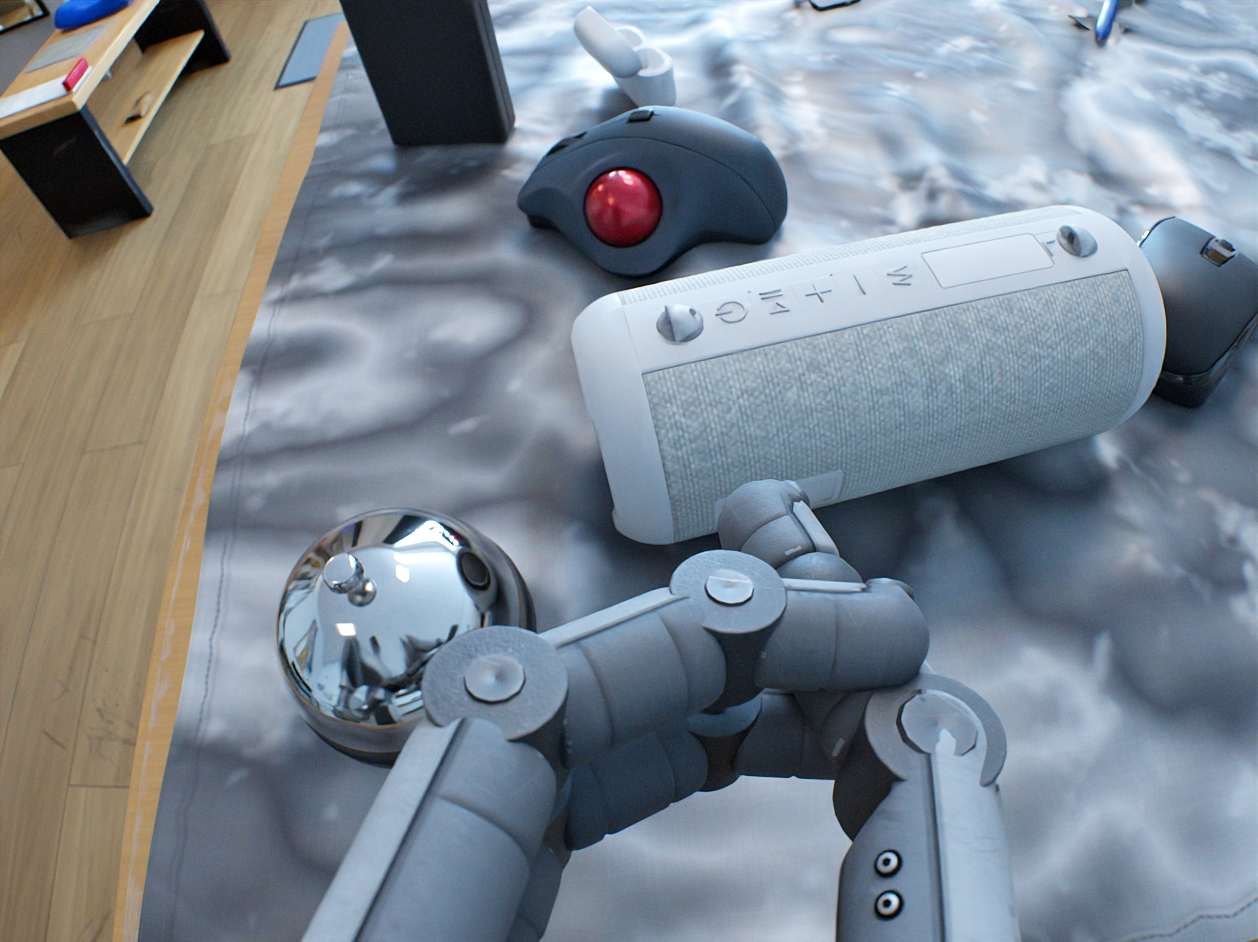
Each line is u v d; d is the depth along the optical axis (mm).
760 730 114
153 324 1795
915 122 367
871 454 212
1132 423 266
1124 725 211
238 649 258
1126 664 221
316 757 235
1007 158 355
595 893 202
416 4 331
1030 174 347
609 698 91
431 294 343
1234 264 263
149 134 2361
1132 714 212
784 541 129
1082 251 206
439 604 212
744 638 98
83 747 1212
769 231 324
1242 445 255
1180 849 188
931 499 258
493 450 291
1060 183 342
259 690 249
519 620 233
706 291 215
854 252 220
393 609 206
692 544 262
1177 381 258
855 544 255
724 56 416
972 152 359
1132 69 395
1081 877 189
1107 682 219
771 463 208
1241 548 234
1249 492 245
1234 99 375
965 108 380
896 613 101
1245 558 232
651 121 316
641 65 362
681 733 111
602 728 91
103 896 1065
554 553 259
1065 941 181
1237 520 240
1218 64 396
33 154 1813
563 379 306
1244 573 229
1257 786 193
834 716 105
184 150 2251
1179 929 176
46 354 1802
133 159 2283
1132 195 333
